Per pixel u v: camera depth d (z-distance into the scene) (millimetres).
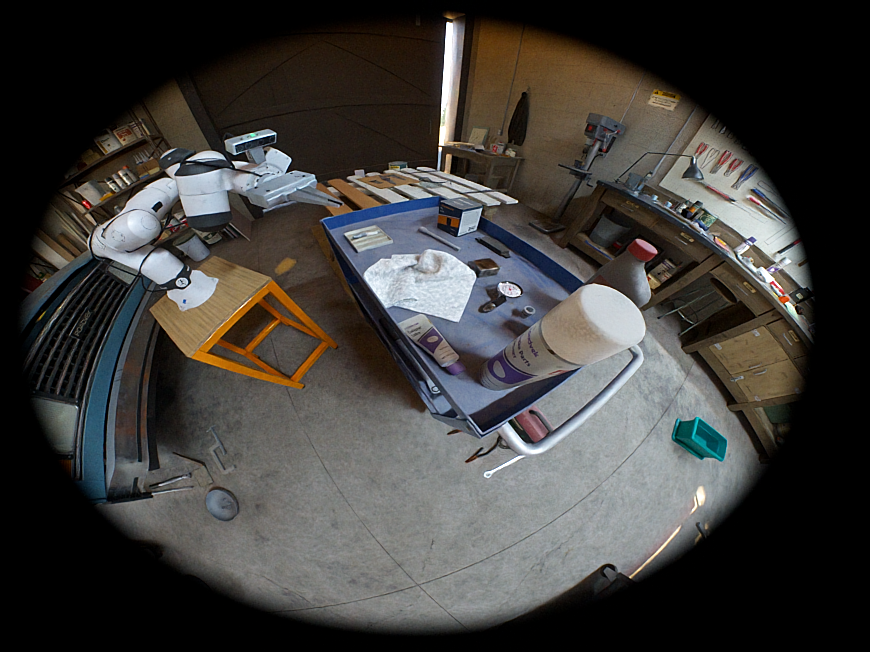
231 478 735
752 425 597
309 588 379
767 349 532
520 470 824
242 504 652
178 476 671
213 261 661
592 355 120
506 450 893
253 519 608
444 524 669
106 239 221
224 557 413
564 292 436
